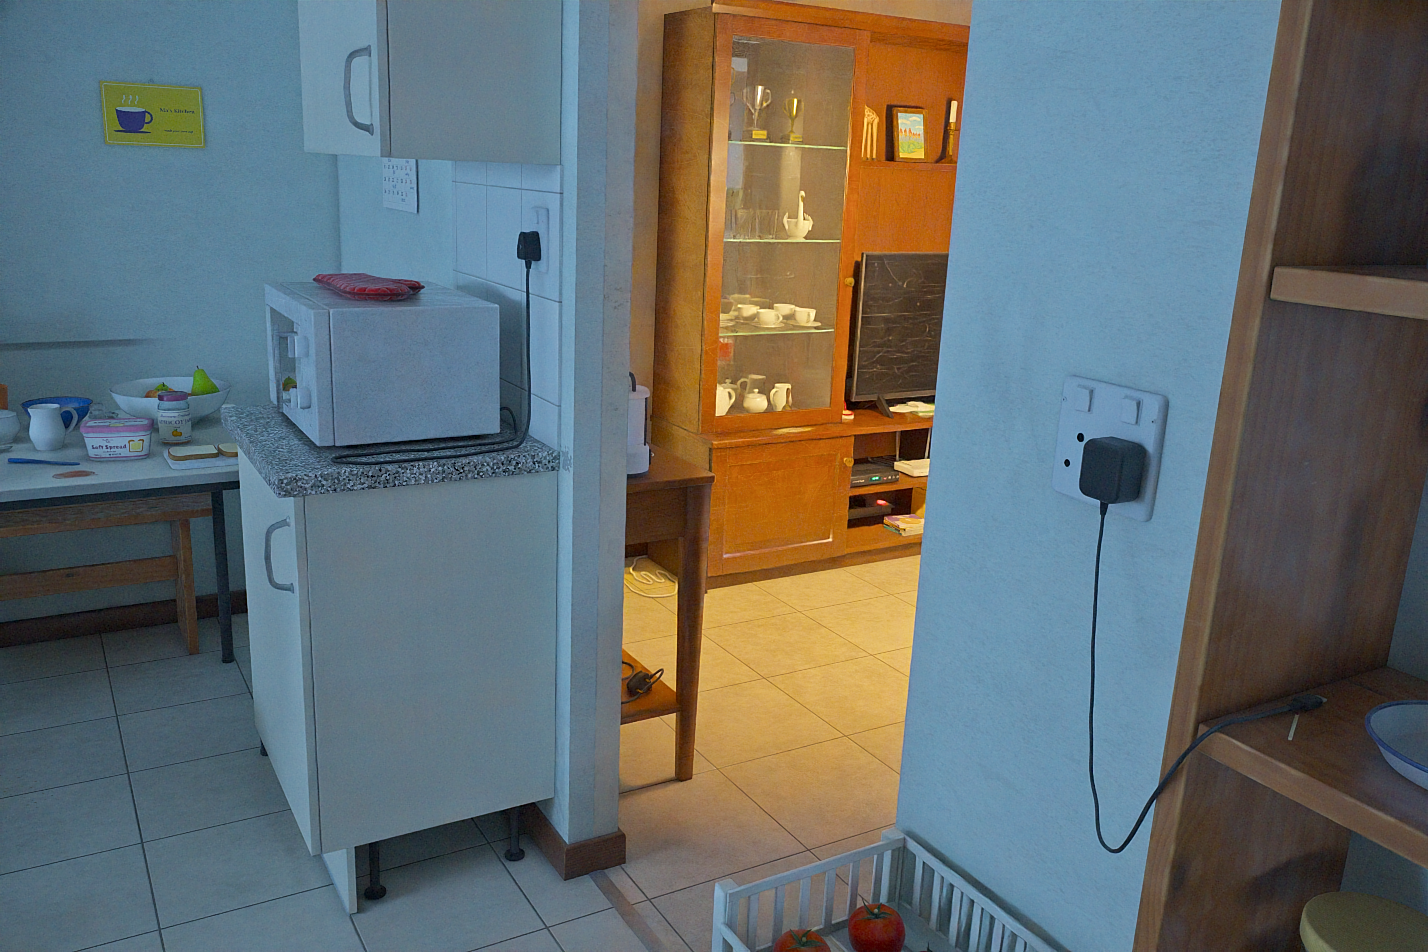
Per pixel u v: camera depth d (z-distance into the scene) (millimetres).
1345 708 807
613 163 2127
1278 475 754
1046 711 1221
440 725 2306
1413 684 851
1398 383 799
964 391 1282
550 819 2523
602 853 2480
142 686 3232
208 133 3393
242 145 3446
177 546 3441
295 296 2290
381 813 2287
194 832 2561
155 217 3377
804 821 2711
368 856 2502
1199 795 799
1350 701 818
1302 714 795
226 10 3340
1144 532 1090
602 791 2458
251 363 3608
